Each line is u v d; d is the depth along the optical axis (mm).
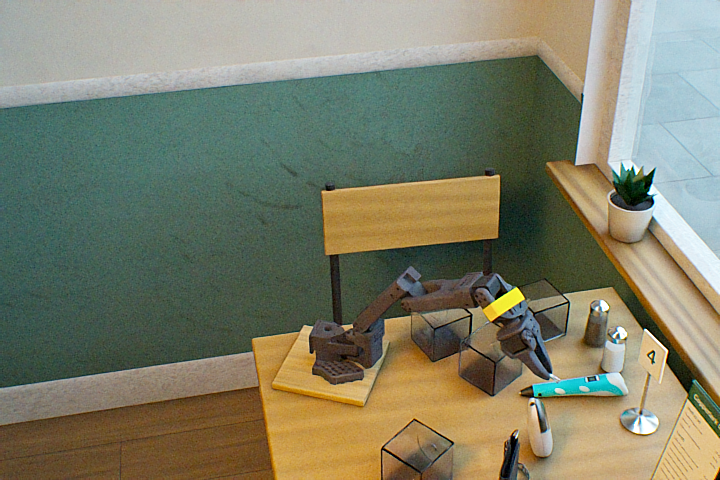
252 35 2118
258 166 2305
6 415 2559
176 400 2645
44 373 2515
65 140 2164
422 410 1563
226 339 2579
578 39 2044
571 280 2264
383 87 2257
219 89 2173
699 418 1318
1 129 2118
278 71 2172
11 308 2382
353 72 2217
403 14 2165
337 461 1473
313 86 2218
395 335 1721
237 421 2574
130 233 2334
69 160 2193
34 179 2201
